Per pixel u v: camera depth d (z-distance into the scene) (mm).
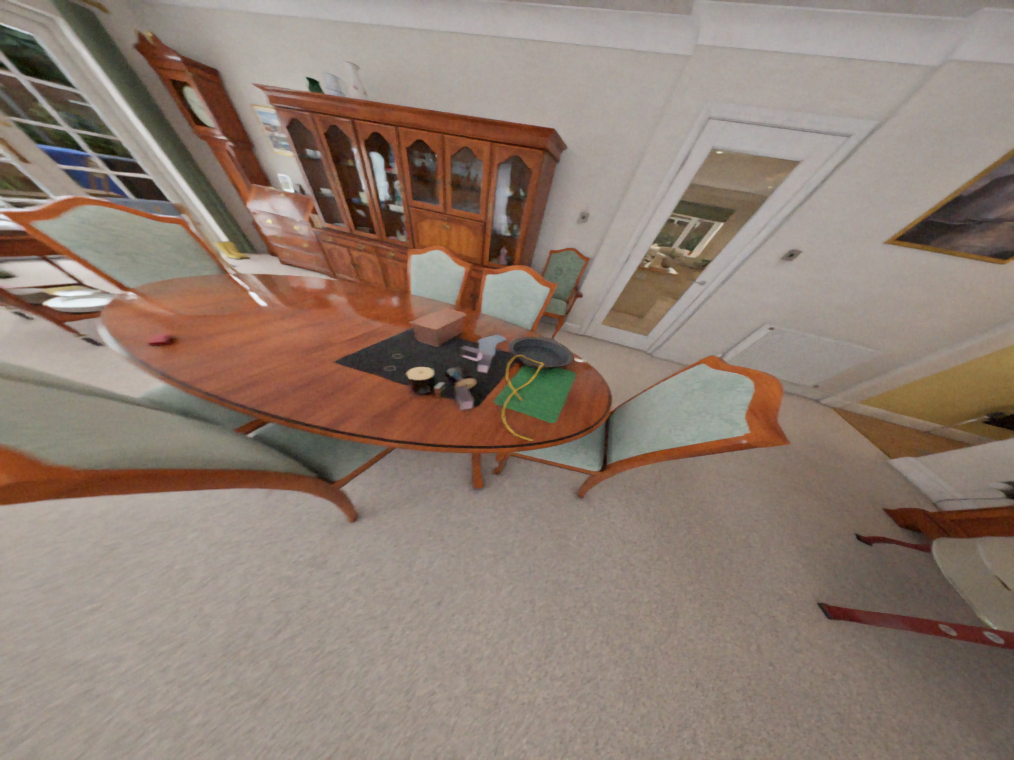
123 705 555
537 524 1030
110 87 2068
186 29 1973
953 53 1065
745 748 649
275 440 723
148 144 2377
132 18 2001
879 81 1188
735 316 2140
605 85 1519
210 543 807
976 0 926
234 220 2986
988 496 1392
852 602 986
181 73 2029
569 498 1151
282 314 917
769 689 746
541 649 735
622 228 1966
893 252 1558
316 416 563
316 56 1846
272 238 2874
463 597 802
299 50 1851
